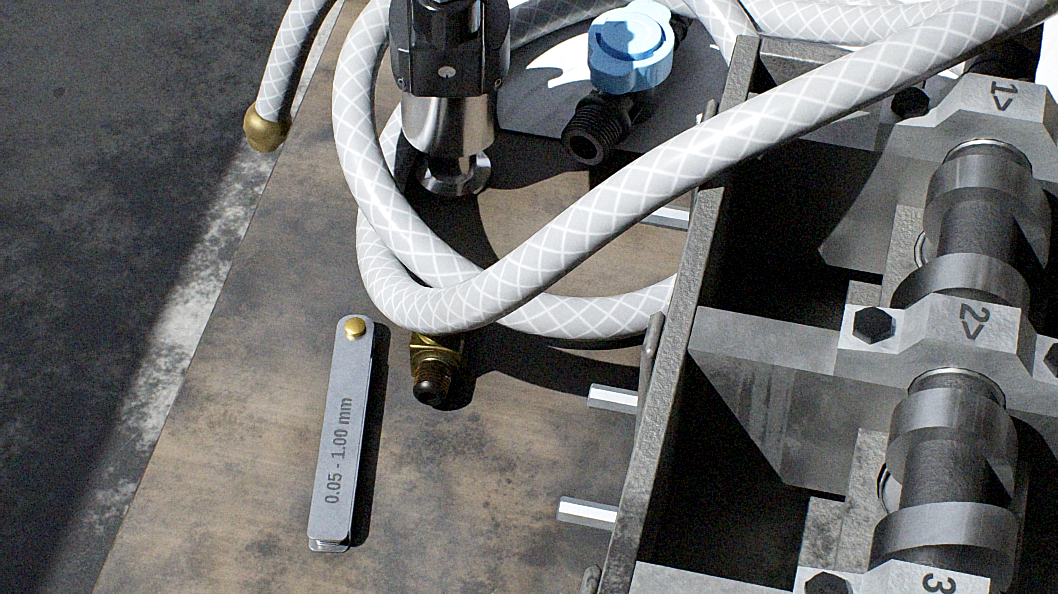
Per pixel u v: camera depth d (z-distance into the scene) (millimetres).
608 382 801
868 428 615
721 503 655
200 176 2071
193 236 2022
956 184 629
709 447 639
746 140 632
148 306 1967
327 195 859
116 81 2152
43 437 1872
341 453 769
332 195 859
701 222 637
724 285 710
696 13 865
